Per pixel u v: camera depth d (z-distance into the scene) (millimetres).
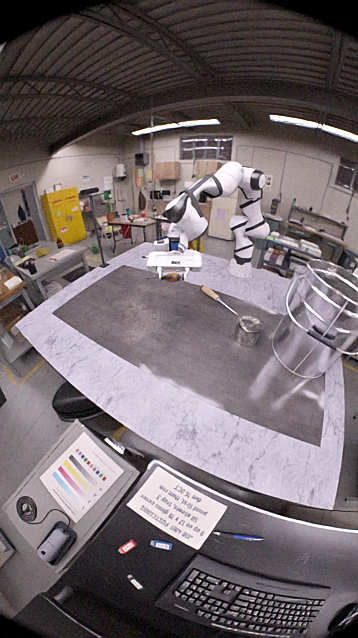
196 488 357
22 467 873
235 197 3478
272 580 140
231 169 535
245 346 723
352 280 509
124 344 711
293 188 3058
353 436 1114
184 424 503
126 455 693
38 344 685
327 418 490
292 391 576
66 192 3274
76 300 916
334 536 195
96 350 684
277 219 3369
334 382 592
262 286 1068
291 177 2901
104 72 672
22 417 1178
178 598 120
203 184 536
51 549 211
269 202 3603
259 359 678
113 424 1134
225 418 517
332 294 396
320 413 506
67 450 522
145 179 4664
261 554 211
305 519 557
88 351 678
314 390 573
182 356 681
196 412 531
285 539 230
